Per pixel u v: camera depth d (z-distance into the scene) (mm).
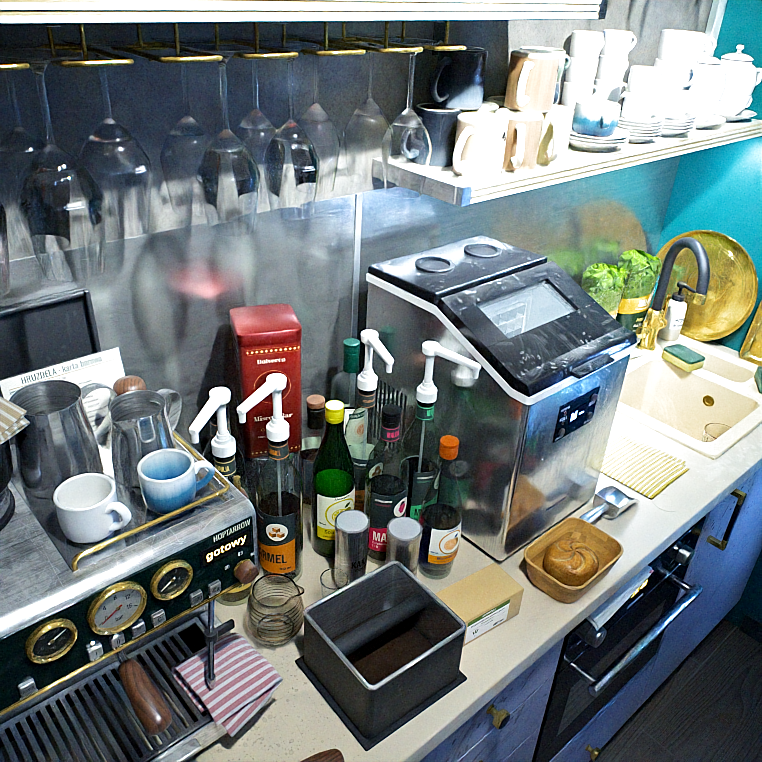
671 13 1709
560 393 1160
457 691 1059
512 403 1129
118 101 945
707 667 2213
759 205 1909
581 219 1815
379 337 1335
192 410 1236
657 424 1699
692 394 1958
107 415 892
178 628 1052
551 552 1256
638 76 1452
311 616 1040
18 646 695
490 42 1352
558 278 1322
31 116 883
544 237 1737
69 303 1002
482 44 1340
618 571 1288
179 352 1169
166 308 1119
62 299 983
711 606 2050
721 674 2193
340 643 999
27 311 967
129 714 971
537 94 1227
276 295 1255
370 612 1136
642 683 1861
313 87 1135
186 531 799
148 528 796
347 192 1270
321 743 978
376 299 1307
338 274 1333
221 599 1184
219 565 839
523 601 1215
